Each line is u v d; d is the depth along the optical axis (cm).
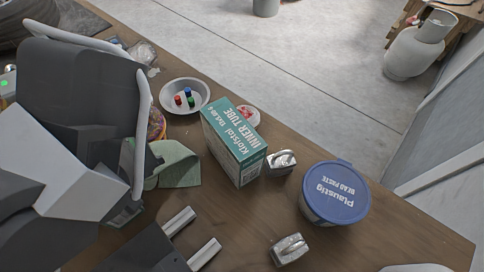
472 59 124.5
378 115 161.3
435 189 74.5
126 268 35.3
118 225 39.0
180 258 35.1
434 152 94.7
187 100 53.0
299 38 205.0
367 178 46.0
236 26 213.4
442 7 154.9
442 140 95.4
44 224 9.8
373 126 156.5
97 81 13.3
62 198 9.9
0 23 57.0
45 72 11.9
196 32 208.3
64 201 10.1
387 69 179.7
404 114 162.0
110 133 14.5
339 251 39.1
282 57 191.8
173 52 194.0
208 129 40.4
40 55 11.8
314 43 201.6
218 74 180.9
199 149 49.1
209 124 37.9
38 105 12.3
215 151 44.7
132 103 15.4
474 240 47.9
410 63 159.6
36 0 61.5
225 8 228.7
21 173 10.5
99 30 69.3
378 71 184.1
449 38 165.7
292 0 237.3
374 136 152.3
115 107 14.5
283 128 52.0
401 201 43.6
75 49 11.8
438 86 157.2
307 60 190.1
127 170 16.6
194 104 54.2
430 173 81.9
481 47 128.5
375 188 44.9
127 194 16.4
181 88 57.0
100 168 14.7
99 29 69.5
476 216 51.7
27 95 12.3
